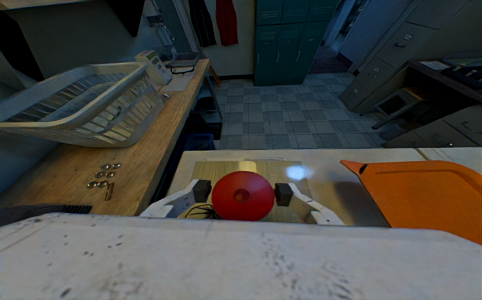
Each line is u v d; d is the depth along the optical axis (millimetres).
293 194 85
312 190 291
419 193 192
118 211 358
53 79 471
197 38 1954
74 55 603
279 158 347
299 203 81
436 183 199
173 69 970
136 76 479
